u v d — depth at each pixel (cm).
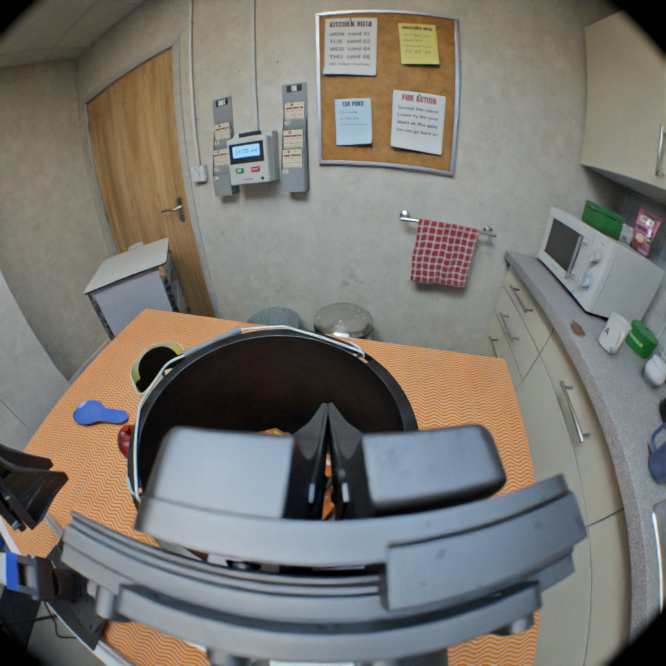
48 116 66.4
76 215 125.7
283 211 119.0
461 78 60.7
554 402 57.9
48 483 14.0
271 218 122.8
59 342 130.7
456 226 95.4
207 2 47.4
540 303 69.2
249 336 37.9
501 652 12.7
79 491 35.4
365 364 33.3
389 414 29.9
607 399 34.1
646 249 39.9
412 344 149.1
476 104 66.0
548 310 63.9
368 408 34.8
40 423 84.7
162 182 120.2
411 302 132.6
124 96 83.7
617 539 16.7
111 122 95.3
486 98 62.7
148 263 99.6
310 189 109.2
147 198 128.8
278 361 40.2
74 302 141.5
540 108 55.3
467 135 75.9
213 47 66.9
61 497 32.5
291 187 104.0
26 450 38.0
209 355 35.4
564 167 66.3
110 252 166.1
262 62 72.3
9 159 54.4
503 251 101.2
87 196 129.8
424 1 40.0
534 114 58.3
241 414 43.1
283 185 104.1
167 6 45.1
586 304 58.1
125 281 93.1
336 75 71.9
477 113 68.4
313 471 6.0
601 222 49.5
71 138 94.2
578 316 58.5
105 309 93.4
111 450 45.9
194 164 110.5
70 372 141.9
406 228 109.7
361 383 35.0
